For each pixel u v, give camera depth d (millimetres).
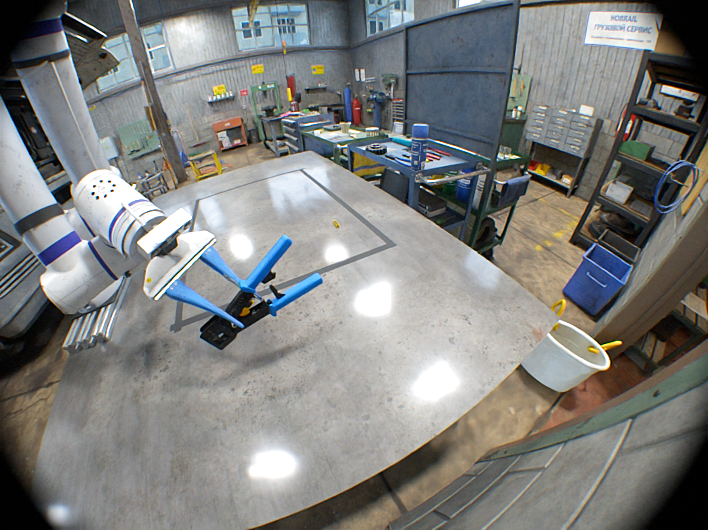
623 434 194
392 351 435
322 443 313
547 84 2333
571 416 759
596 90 1786
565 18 1623
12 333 802
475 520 300
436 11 3202
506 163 1076
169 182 4491
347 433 324
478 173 894
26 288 922
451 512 407
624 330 707
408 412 342
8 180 162
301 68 6103
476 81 905
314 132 1838
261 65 5557
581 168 2412
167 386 380
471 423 855
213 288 605
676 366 175
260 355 443
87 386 353
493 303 498
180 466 267
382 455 293
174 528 191
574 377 761
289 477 272
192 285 620
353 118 7301
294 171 1346
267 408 359
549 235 1890
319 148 2432
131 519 183
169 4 3402
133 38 2262
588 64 1713
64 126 278
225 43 4731
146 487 229
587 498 153
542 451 383
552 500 202
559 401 830
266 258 335
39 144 1212
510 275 1538
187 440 303
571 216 2160
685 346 555
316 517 623
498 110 879
